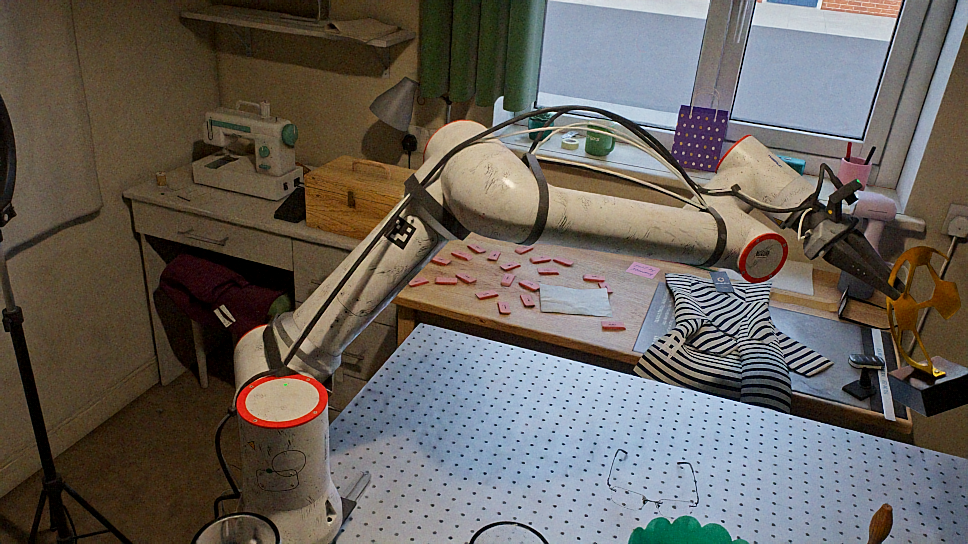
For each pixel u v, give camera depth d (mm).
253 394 1021
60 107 2086
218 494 2292
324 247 2214
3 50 1889
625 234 1023
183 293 2421
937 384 1040
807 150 2339
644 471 1295
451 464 1278
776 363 1670
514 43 2116
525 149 2389
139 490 2285
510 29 2113
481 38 2151
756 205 1157
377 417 1375
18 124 1984
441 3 2170
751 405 1484
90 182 2233
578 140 2511
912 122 2198
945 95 1958
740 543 1006
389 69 2480
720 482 1283
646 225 1033
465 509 1189
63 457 2387
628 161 2351
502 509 1195
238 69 2685
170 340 2712
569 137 2474
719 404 1480
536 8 2135
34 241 2158
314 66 2573
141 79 2398
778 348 1749
